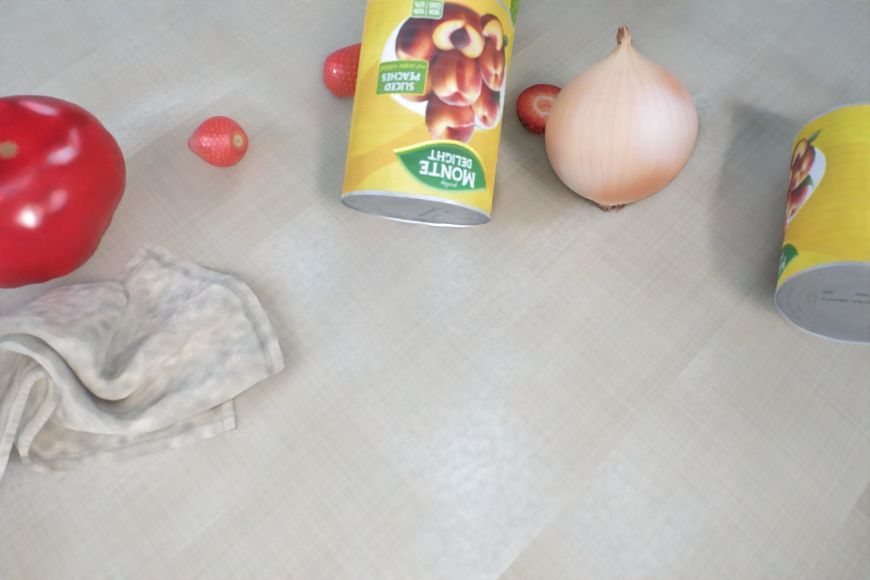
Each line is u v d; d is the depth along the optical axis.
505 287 0.304
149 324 0.275
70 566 0.242
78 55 0.378
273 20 0.391
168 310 0.281
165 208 0.324
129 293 0.296
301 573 0.244
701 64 0.377
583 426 0.273
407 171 0.247
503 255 0.312
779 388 0.281
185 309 0.273
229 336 0.280
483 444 0.268
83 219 0.277
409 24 0.253
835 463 0.264
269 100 0.359
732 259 0.313
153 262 0.305
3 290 0.301
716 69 0.375
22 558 0.243
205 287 0.289
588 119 0.271
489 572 0.245
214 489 0.259
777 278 0.282
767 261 0.312
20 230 0.256
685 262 0.311
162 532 0.250
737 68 0.376
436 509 0.256
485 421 0.273
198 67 0.371
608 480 0.262
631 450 0.268
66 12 0.398
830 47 0.389
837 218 0.251
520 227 0.320
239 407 0.275
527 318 0.296
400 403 0.276
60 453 0.259
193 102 0.358
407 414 0.274
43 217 0.261
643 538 0.251
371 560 0.247
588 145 0.274
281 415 0.274
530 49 0.380
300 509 0.255
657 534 0.252
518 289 0.304
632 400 0.278
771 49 0.385
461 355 0.287
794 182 0.292
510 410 0.275
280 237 0.316
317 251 0.313
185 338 0.267
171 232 0.317
